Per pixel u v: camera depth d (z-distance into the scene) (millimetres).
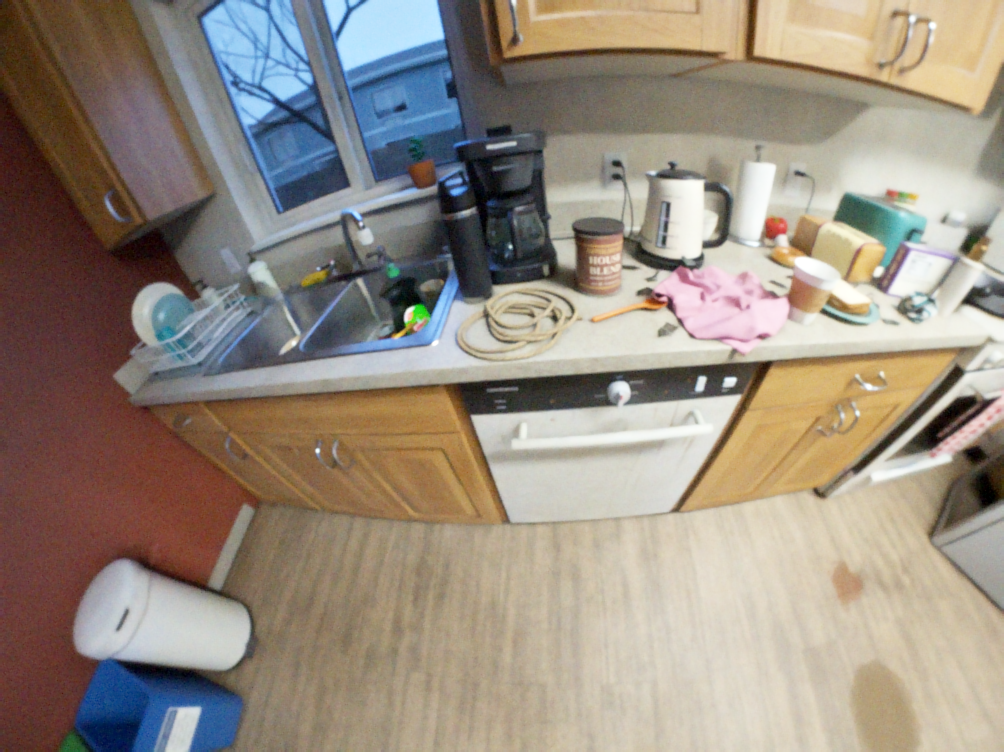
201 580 961
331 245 985
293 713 685
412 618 955
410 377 543
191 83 561
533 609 937
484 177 570
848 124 517
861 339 397
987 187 444
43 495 460
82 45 273
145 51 423
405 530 1229
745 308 458
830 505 902
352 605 1000
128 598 505
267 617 954
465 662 827
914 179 543
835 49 266
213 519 1109
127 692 487
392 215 920
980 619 382
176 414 785
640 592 908
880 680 438
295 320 1049
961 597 458
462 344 547
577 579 990
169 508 903
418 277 932
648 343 486
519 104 674
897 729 328
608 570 991
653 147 716
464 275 615
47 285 497
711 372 520
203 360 765
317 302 1004
